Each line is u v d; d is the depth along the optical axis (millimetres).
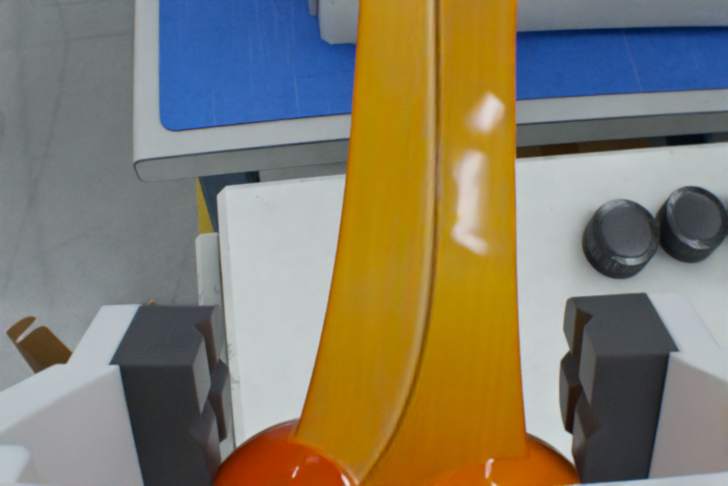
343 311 93
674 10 584
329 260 436
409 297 89
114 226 1474
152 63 599
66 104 1571
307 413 95
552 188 455
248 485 93
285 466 93
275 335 419
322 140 577
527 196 453
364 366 92
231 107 584
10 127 1550
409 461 91
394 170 89
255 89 590
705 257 436
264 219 444
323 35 581
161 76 593
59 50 1621
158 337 96
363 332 92
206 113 581
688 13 588
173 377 91
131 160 1526
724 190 458
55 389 85
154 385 92
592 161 462
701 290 434
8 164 1518
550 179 457
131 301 1421
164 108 582
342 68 598
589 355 92
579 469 96
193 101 585
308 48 604
